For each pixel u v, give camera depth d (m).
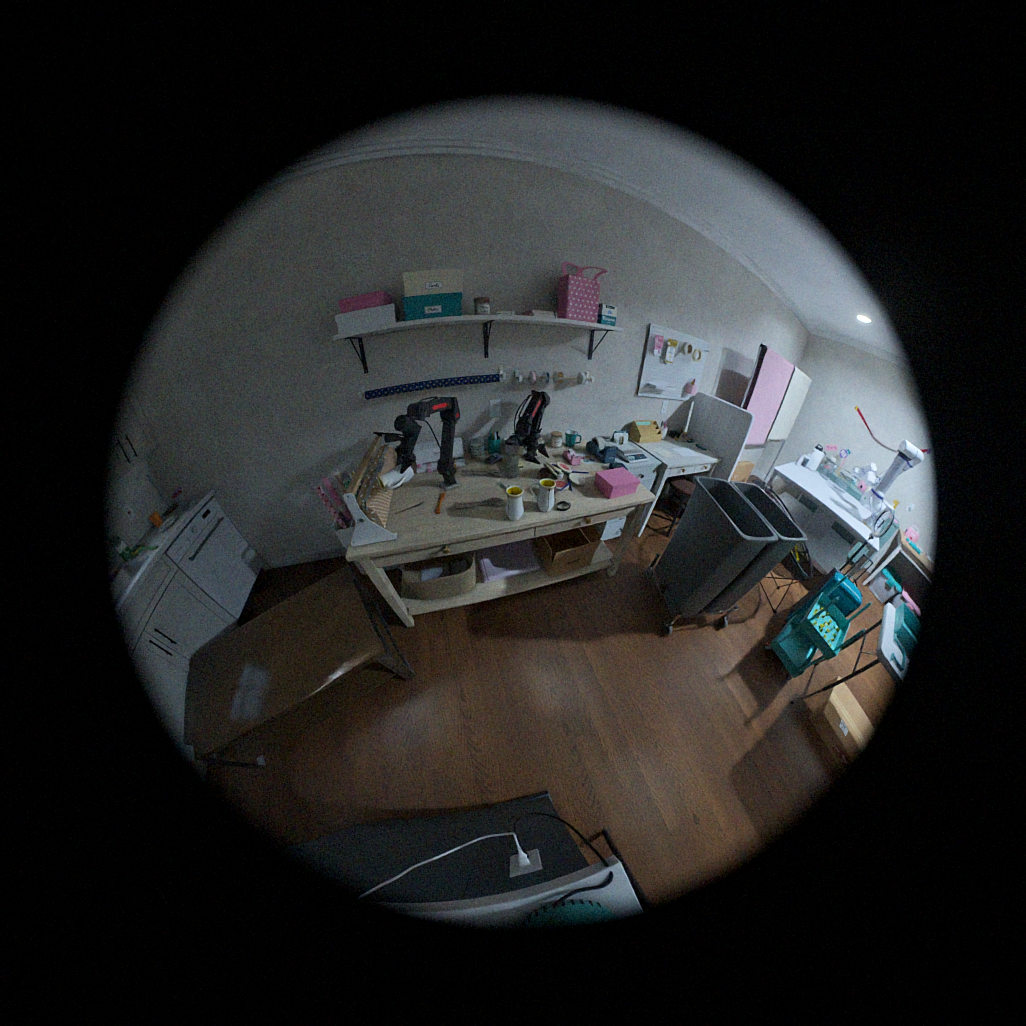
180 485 0.828
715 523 0.956
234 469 1.013
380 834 0.363
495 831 0.394
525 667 1.191
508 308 1.078
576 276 0.897
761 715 0.768
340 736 0.778
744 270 1.037
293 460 1.178
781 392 1.641
